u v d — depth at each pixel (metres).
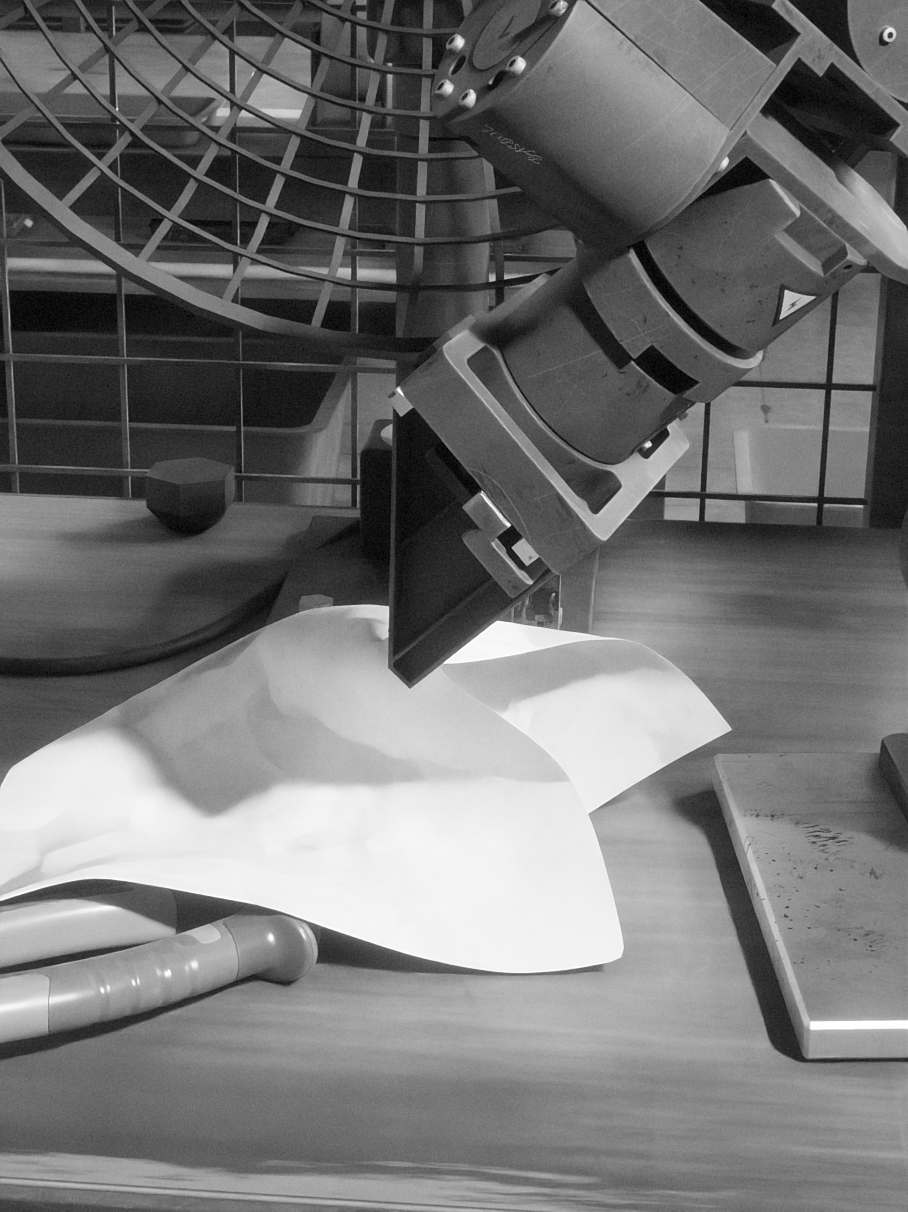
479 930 0.780
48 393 2.963
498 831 0.806
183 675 0.865
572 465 0.704
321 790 0.838
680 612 1.073
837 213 0.660
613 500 0.702
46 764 0.857
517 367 0.699
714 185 0.663
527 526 0.687
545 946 0.773
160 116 2.359
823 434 1.215
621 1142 0.679
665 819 0.875
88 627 1.047
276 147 2.265
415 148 0.995
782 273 0.662
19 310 4.796
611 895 0.777
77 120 2.237
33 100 0.893
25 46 2.888
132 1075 0.708
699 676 1.003
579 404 0.693
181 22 6.731
